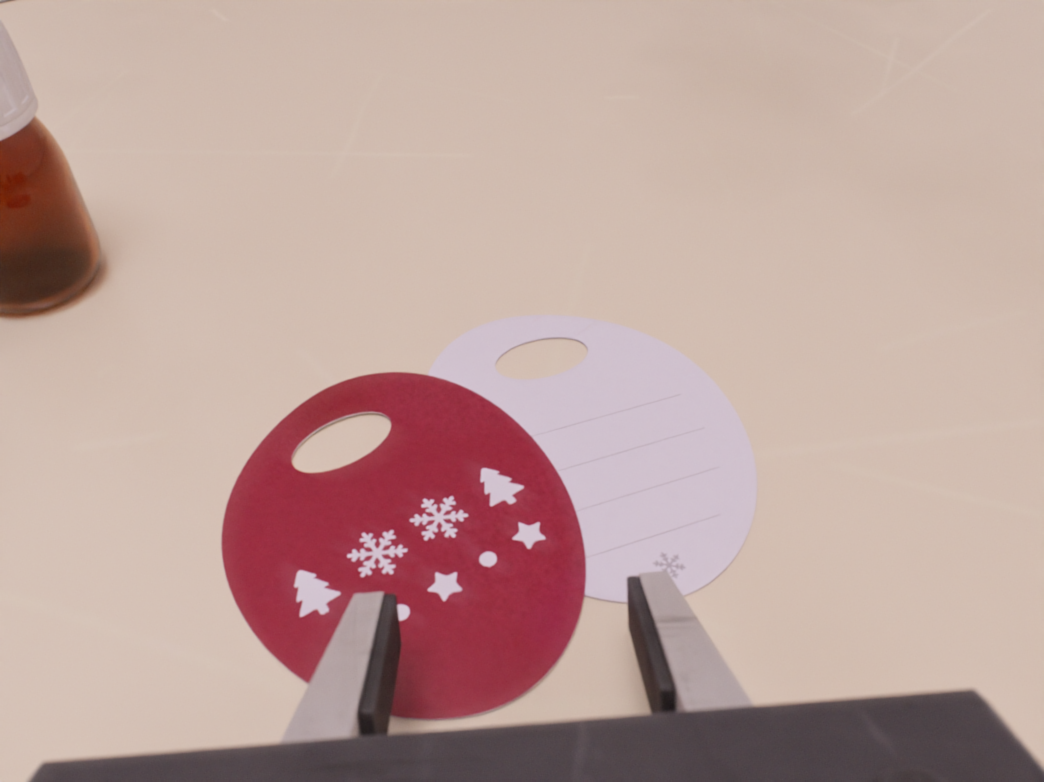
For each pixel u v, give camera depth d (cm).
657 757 8.1
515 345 22.6
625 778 7.8
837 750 8.0
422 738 8.5
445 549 18.1
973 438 20.4
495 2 37.7
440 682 16.2
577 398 21.2
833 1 37.8
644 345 22.6
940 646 16.8
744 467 19.7
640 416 20.8
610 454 20.0
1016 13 36.9
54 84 32.6
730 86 32.4
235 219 26.6
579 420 20.7
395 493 19.2
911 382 21.7
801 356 22.4
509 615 17.1
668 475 19.6
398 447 20.1
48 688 16.2
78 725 15.7
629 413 20.9
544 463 19.7
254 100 31.7
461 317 23.4
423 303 23.8
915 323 23.2
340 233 26.1
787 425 20.7
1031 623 17.1
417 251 25.4
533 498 19.0
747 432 20.6
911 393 21.5
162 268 24.9
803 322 23.3
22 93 20.7
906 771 7.5
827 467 19.8
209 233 26.1
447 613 17.1
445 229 26.2
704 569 17.9
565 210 26.9
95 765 8.4
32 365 22.2
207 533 18.6
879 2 37.7
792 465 19.9
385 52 34.4
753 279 24.5
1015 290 24.2
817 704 8.7
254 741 15.5
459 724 15.7
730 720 8.5
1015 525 18.7
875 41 35.0
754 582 17.8
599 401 21.2
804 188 27.7
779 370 22.0
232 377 21.8
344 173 28.3
